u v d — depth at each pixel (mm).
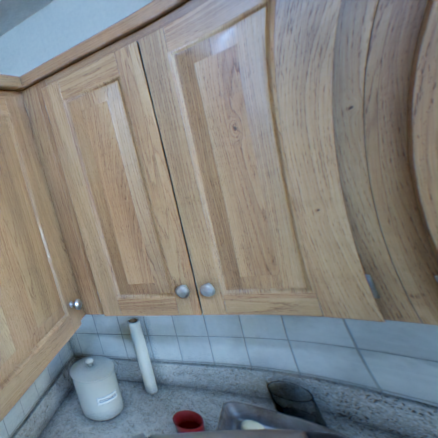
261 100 744
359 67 694
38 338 928
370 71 691
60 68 967
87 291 1148
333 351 1078
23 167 988
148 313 1026
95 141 966
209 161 826
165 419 1227
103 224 1031
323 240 755
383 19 679
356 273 751
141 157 908
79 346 1608
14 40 1356
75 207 1059
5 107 958
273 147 756
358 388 1081
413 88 669
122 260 1024
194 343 1294
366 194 727
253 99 749
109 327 1485
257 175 779
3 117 946
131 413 1306
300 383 1134
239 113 765
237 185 806
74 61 942
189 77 800
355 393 1083
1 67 1423
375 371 1057
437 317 752
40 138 1081
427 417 1046
